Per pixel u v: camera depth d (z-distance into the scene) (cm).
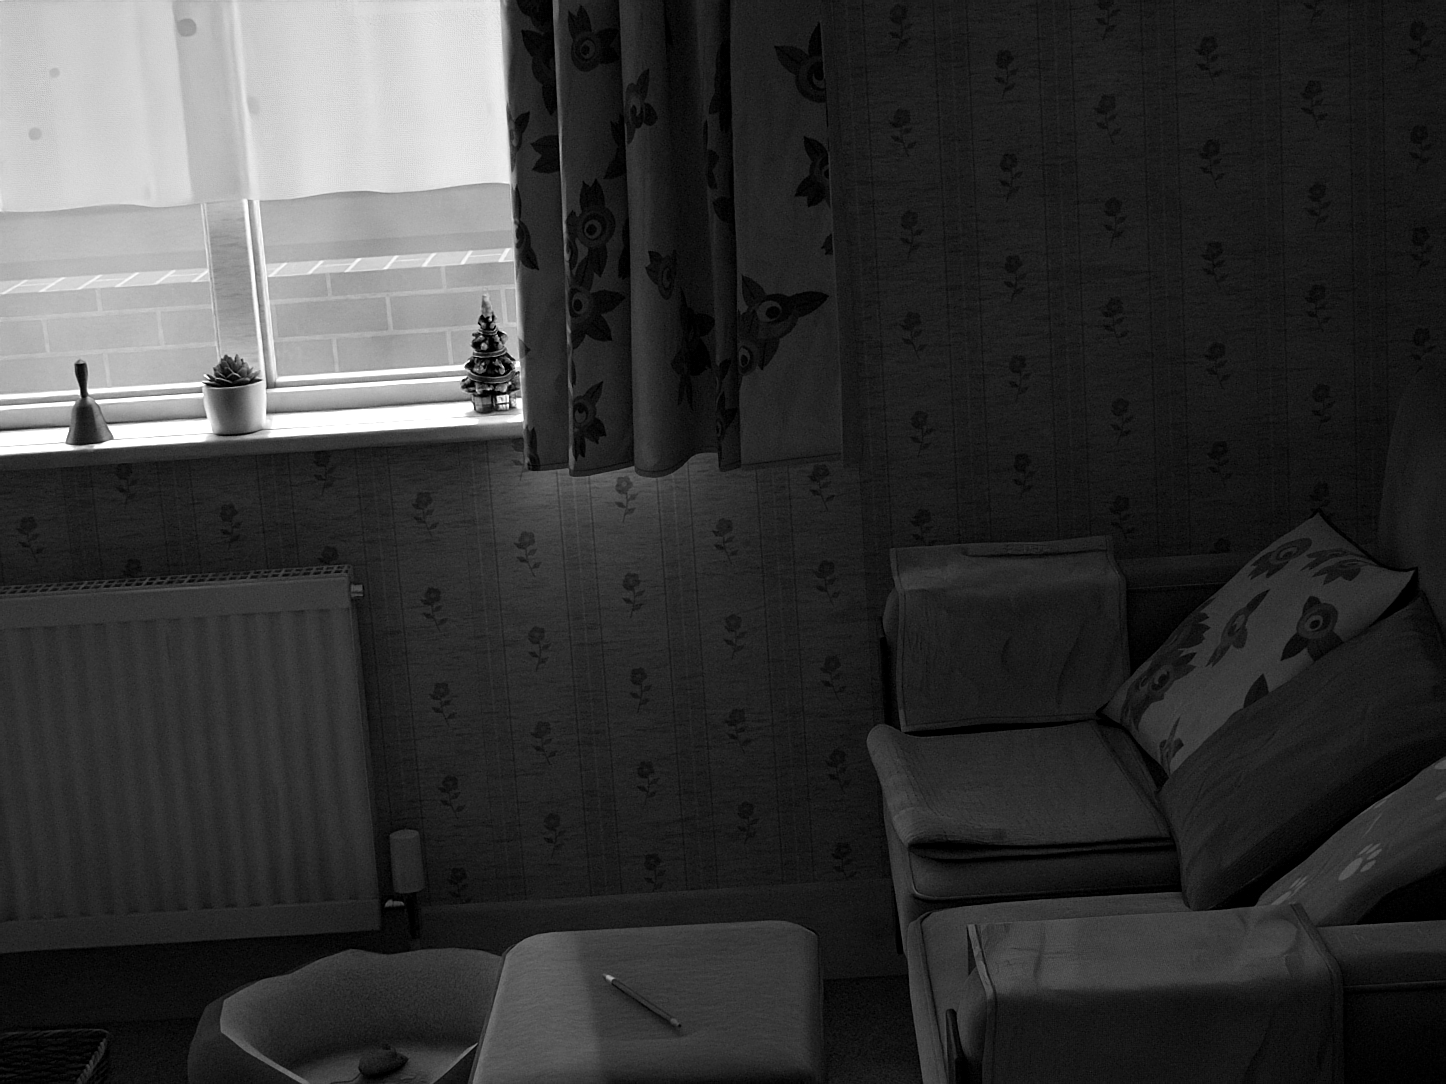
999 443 383.7
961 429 383.3
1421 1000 232.7
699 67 351.0
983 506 385.7
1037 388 382.0
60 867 389.1
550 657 390.9
